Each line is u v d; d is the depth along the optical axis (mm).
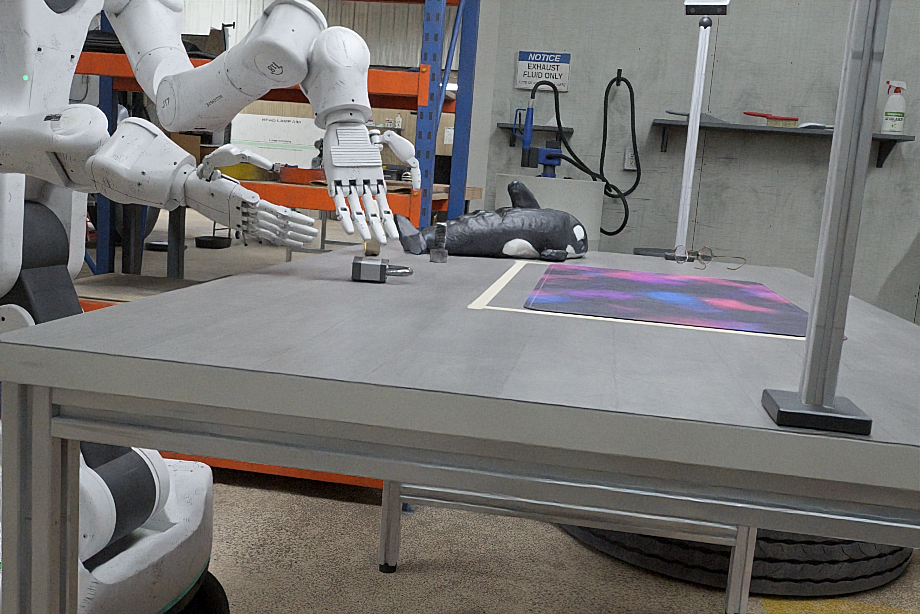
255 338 748
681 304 1174
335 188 1176
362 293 1059
